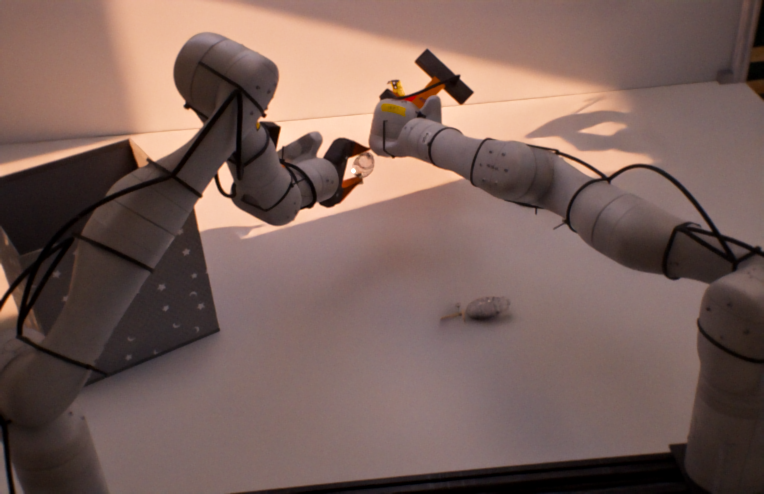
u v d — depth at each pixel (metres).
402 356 1.563
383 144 1.629
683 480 1.311
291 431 1.437
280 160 1.473
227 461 1.395
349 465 1.373
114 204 1.079
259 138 1.264
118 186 1.091
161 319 1.572
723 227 1.816
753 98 2.249
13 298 1.710
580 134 2.162
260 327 1.651
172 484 1.366
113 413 1.496
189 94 1.122
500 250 1.799
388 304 1.682
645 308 1.628
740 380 1.129
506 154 1.383
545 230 1.846
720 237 1.134
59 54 2.185
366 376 1.528
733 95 2.269
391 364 1.548
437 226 1.883
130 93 2.251
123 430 1.463
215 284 1.767
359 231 1.886
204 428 1.455
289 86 2.268
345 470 1.365
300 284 1.749
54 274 1.428
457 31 2.219
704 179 1.964
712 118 2.181
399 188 2.015
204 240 1.895
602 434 1.393
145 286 1.524
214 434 1.443
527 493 1.306
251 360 1.579
